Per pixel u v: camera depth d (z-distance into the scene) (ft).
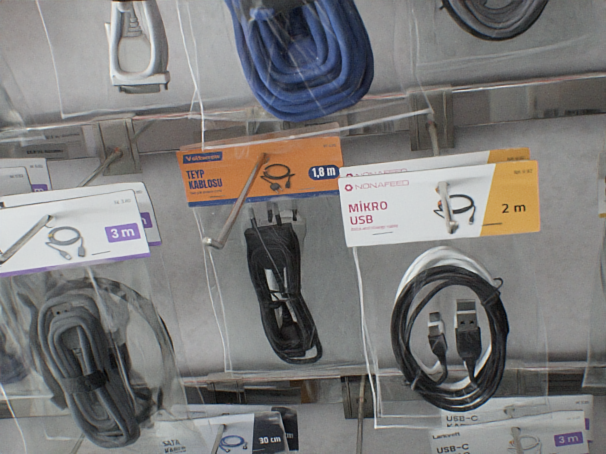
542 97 1.851
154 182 2.109
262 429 2.183
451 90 1.860
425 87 1.891
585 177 1.989
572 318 2.142
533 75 1.905
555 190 2.009
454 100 1.873
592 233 2.044
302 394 2.237
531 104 1.860
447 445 2.065
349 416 2.244
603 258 2.067
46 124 2.014
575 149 1.964
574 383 2.136
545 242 2.066
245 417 2.168
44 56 2.005
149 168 2.095
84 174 2.120
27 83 2.037
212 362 2.312
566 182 1.998
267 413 2.154
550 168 1.988
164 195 2.121
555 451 2.057
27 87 2.042
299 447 2.398
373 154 2.019
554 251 2.073
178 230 2.157
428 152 2.003
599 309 2.124
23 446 2.497
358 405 2.200
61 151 2.023
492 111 1.875
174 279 2.217
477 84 1.876
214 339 2.281
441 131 1.900
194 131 1.966
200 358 2.310
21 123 2.081
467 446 2.064
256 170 1.714
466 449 2.068
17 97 2.055
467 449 2.068
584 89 1.835
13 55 2.013
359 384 2.200
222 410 2.223
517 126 1.955
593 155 1.965
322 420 2.352
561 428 2.032
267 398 2.254
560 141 1.960
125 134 1.976
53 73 2.020
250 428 2.185
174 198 2.121
